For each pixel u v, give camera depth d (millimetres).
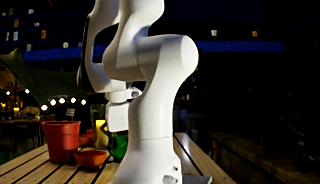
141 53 627
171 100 649
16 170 838
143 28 672
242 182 1625
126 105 983
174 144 1393
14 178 742
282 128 1376
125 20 631
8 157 4010
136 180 555
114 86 843
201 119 2573
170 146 650
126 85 851
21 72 4823
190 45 610
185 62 601
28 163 953
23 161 979
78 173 858
